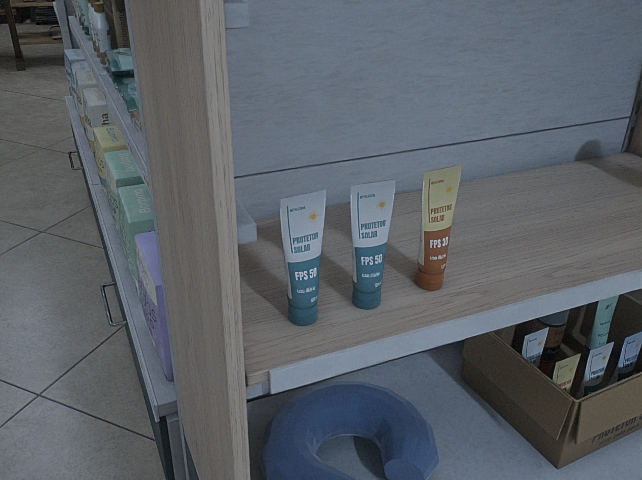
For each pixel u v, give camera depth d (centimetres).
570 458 96.0
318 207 63.4
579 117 109.2
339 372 64.9
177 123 57.4
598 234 87.7
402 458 88.0
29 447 131.2
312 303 66.7
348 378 112.9
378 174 97.0
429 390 110.5
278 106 84.9
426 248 71.8
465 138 100.8
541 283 76.2
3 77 386.5
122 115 142.2
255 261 79.6
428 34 89.3
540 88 102.5
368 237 67.0
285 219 62.1
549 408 92.9
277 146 87.6
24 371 151.6
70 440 132.9
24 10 570.0
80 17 223.7
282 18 79.6
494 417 105.1
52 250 202.7
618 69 107.7
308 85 85.3
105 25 171.3
